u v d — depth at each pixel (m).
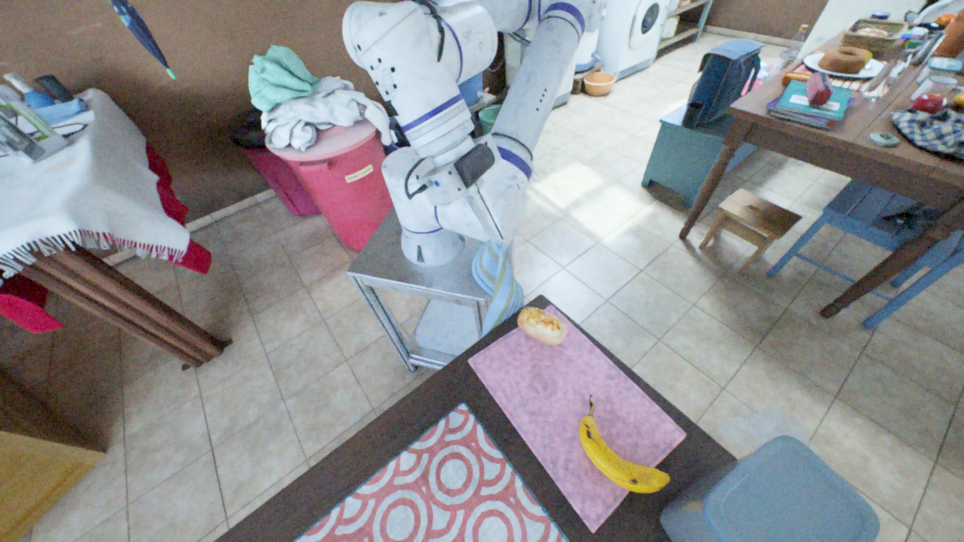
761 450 0.396
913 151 1.073
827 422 1.264
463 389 0.657
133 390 1.540
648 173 2.187
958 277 1.638
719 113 1.786
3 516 1.148
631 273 1.789
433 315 1.402
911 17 1.754
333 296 1.823
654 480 0.510
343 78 2.322
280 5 1.906
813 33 3.078
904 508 1.087
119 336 1.747
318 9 2.023
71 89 1.609
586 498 0.526
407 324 1.674
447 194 0.474
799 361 1.422
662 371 1.433
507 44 2.822
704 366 1.435
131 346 1.699
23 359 1.692
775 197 2.105
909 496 1.106
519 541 0.500
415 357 1.403
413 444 0.597
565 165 2.490
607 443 0.575
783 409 1.304
